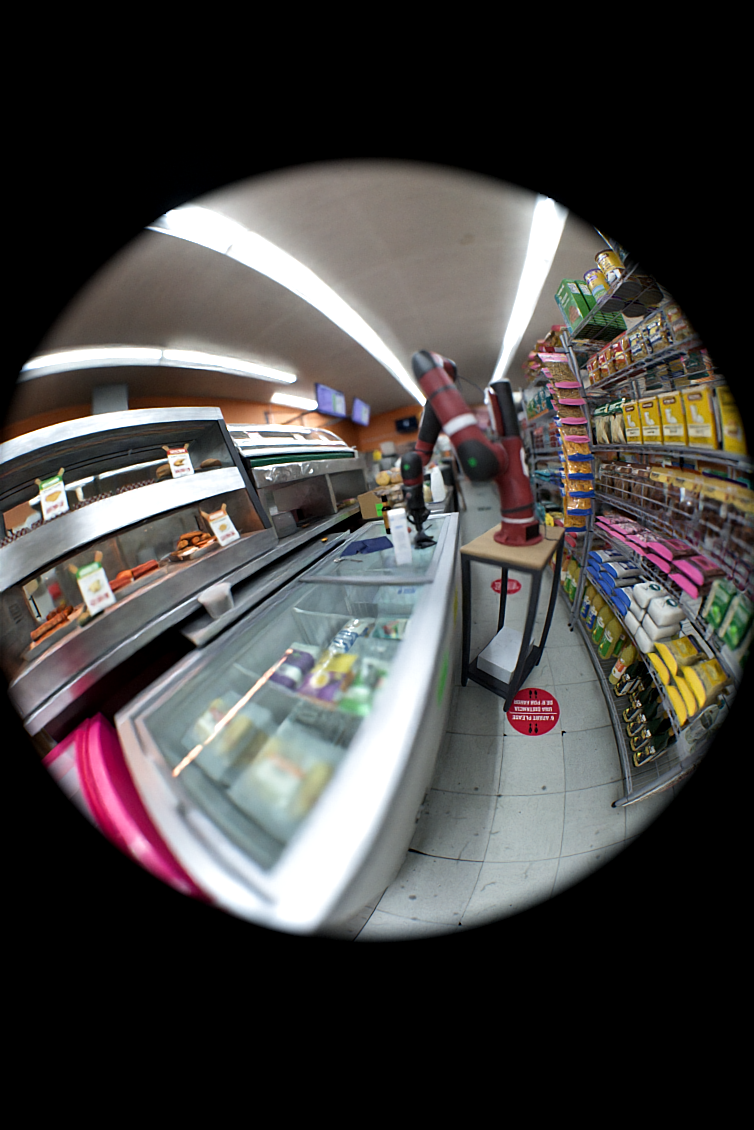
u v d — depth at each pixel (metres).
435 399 0.589
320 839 0.122
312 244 0.686
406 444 7.575
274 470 1.064
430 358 0.550
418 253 0.892
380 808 0.155
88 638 0.270
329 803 0.175
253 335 1.767
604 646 0.697
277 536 1.121
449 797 0.532
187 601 0.592
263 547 0.948
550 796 0.355
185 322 1.021
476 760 0.660
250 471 0.960
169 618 0.522
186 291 0.661
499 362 3.416
